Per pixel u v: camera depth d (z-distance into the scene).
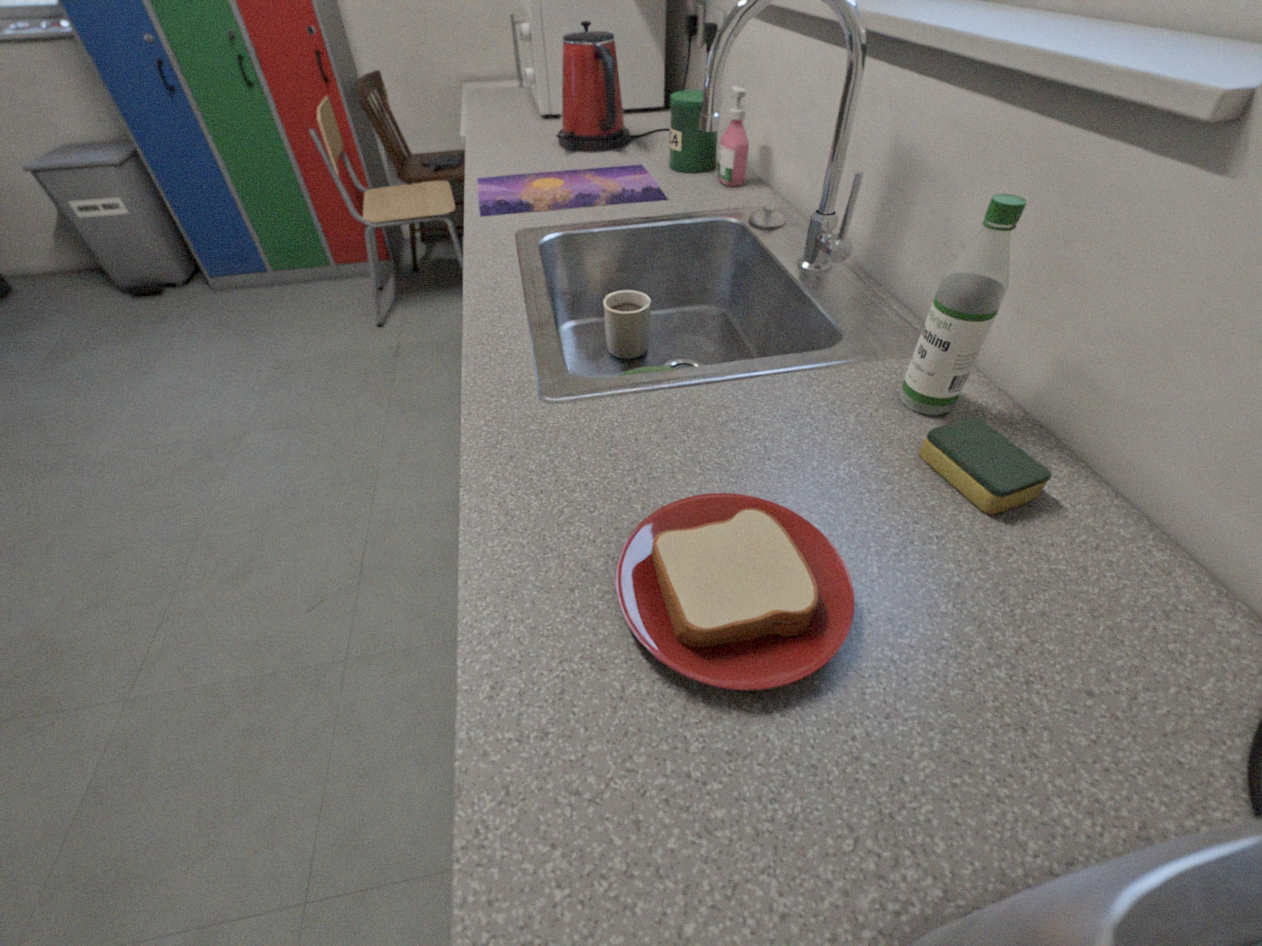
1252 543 0.455
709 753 0.390
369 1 2.640
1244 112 0.420
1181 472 0.498
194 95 2.394
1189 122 0.455
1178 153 0.465
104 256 2.787
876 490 0.563
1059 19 0.672
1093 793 0.367
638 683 0.426
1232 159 0.431
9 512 1.831
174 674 1.420
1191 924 0.170
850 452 0.603
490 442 0.627
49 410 2.220
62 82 2.627
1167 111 0.448
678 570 0.459
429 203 2.454
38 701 1.377
